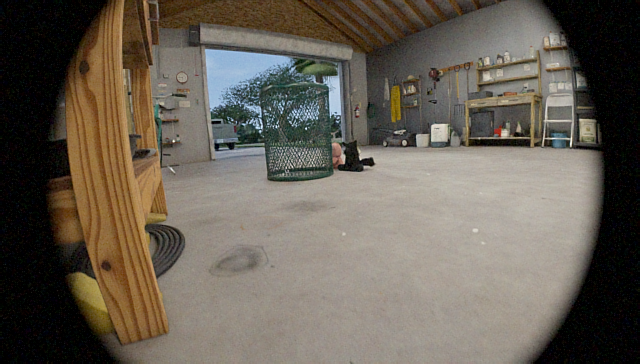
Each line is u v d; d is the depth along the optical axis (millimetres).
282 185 1780
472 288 479
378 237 777
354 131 7331
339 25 6418
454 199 1136
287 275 590
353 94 7171
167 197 1602
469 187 1347
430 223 863
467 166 2118
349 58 6609
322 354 355
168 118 4676
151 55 921
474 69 4730
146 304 375
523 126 4139
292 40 5553
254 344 379
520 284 465
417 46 5758
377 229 843
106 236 337
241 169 3036
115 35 314
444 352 335
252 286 550
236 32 4850
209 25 4585
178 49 4615
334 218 986
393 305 457
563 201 946
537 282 459
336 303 477
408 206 1082
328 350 362
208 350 364
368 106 7335
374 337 382
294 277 580
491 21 4245
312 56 6199
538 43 3639
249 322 432
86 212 319
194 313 456
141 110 1056
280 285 549
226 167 3426
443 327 386
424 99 5852
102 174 329
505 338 337
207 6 4794
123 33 648
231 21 5111
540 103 3772
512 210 913
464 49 4821
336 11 5862
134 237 361
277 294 516
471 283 496
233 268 635
